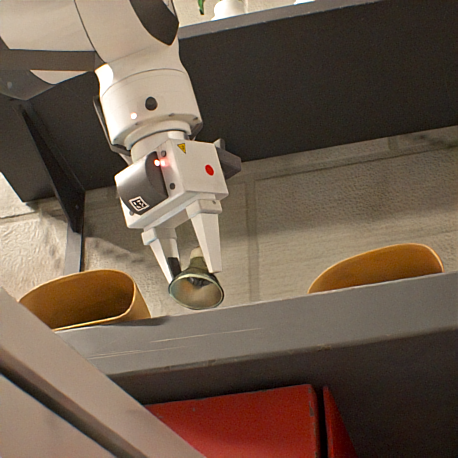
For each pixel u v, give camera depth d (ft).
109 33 2.880
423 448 2.374
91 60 2.918
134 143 3.150
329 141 4.609
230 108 4.407
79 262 4.653
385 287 1.956
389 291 1.949
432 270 2.127
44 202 4.924
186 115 3.099
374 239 4.340
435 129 4.559
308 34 4.038
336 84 4.290
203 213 3.004
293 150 4.659
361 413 2.185
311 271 4.338
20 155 4.638
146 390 2.060
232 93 4.326
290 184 4.604
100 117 3.174
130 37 2.904
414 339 1.904
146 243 3.134
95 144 4.588
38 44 2.880
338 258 4.337
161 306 4.438
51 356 0.767
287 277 4.353
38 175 4.768
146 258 4.593
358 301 1.956
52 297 2.221
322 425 2.233
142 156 3.089
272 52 4.122
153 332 2.037
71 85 4.256
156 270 4.545
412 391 2.099
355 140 4.606
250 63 4.174
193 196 3.016
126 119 3.067
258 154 4.678
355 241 4.359
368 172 4.529
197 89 4.300
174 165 2.989
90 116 4.426
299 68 4.204
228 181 4.702
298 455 1.925
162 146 3.025
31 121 4.411
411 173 4.467
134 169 3.018
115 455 0.865
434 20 3.976
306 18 3.964
